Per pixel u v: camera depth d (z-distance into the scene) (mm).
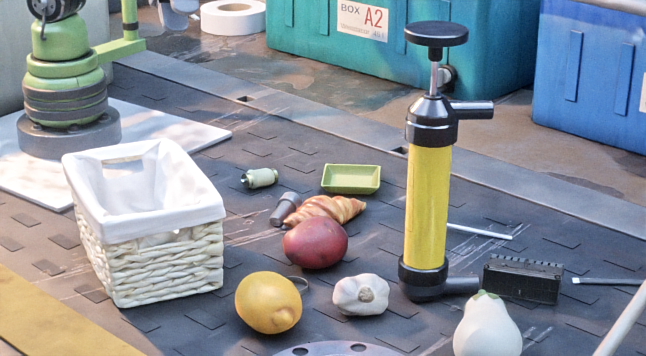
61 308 1269
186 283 1302
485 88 1968
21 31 1880
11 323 1233
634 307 912
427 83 2035
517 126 1873
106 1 2006
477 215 1535
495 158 1735
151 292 1285
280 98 2002
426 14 1976
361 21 2092
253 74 2137
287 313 1198
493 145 1788
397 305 1295
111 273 1248
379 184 1636
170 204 1380
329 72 2151
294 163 1708
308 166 1697
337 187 1582
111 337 1211
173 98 2002
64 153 1688
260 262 1400
